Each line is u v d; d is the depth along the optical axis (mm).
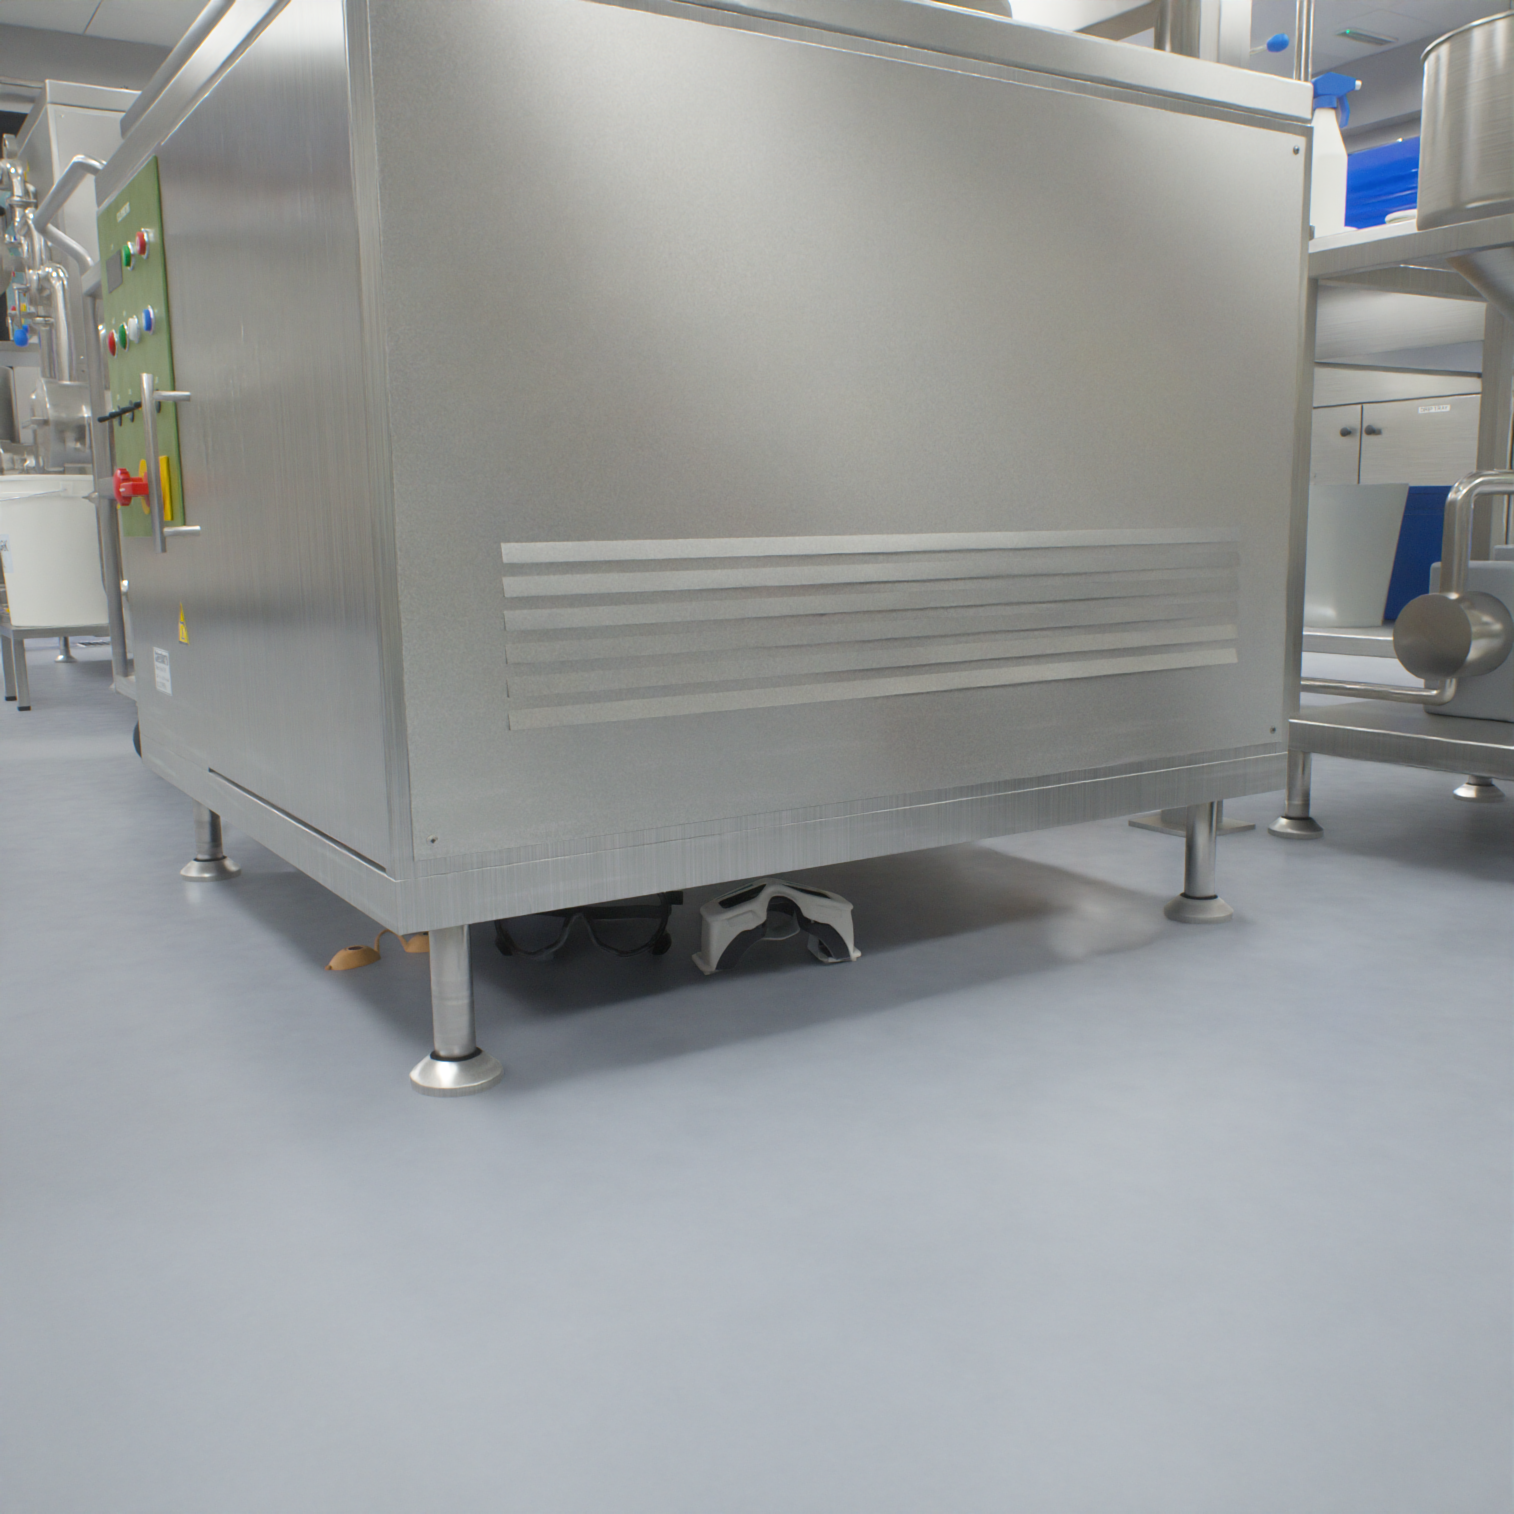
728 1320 804
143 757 1844
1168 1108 1081
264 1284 850
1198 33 1410
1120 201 1329
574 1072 1171
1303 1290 825
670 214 1095
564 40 1035
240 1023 1301
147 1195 966
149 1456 694
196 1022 1305
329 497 1085
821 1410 721
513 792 1087
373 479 1004
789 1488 663
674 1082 1147
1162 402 1389
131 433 1681
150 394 1409
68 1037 1272
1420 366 2836
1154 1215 916
